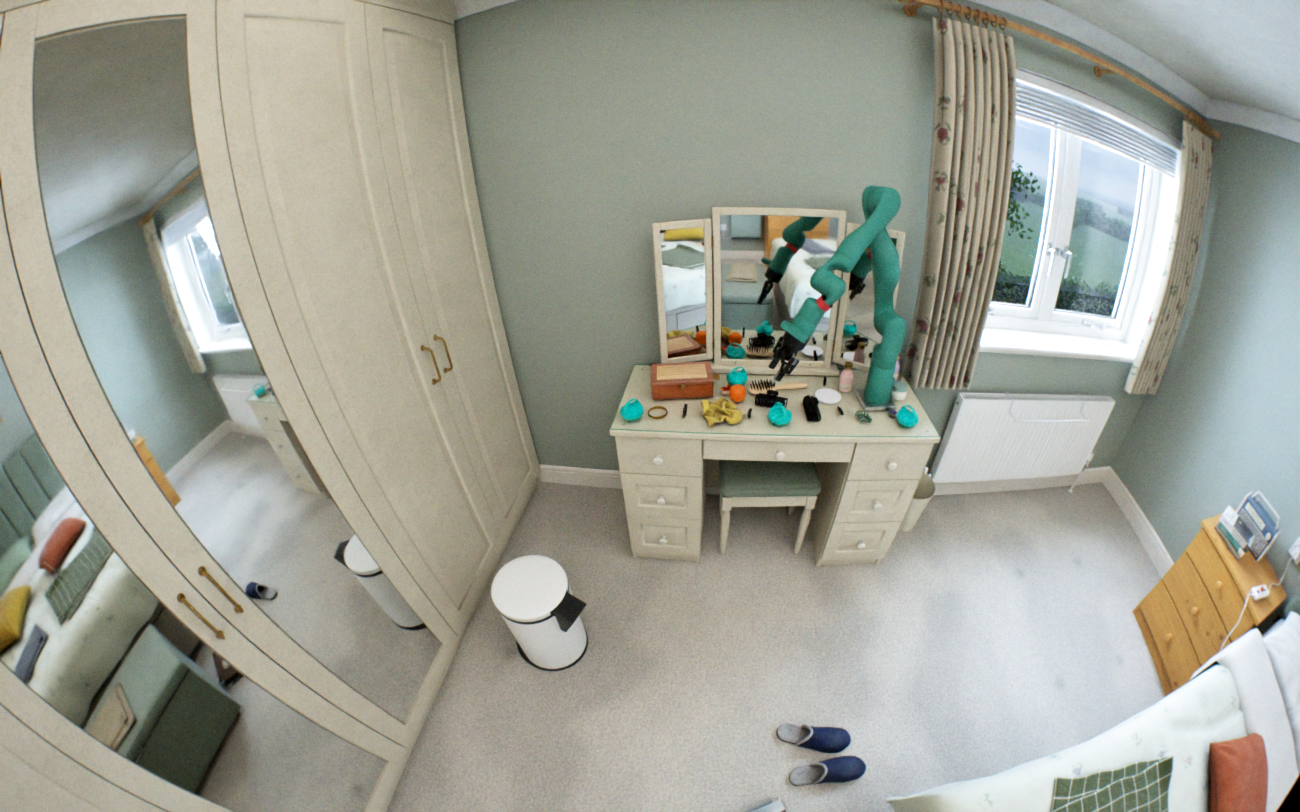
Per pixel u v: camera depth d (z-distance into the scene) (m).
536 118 1.378
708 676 1.342
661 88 1.260
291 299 0.786
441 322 1.406
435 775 0.997
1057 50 0.769
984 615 1.281
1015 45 0.838
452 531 1.459
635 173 1.438
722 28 1.109
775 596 1.604
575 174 1.473
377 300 1.083
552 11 1.149
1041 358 1.429
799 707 1.179
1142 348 1.128
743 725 1.158
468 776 1.012
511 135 1.424
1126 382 1.249
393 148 1.052
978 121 0.965
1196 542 0.644
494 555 1.757
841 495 1.448
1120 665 0.778
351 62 0.800
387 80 0.953
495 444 1.798
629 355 1.837
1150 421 1.263
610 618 1.597
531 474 2.160
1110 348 1.321
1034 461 1.607
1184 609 0.602
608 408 2.004
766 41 1.106
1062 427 1.477
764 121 1.259
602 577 1.778
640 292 1.679
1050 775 0.357
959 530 1.690
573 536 1.992
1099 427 1.415
